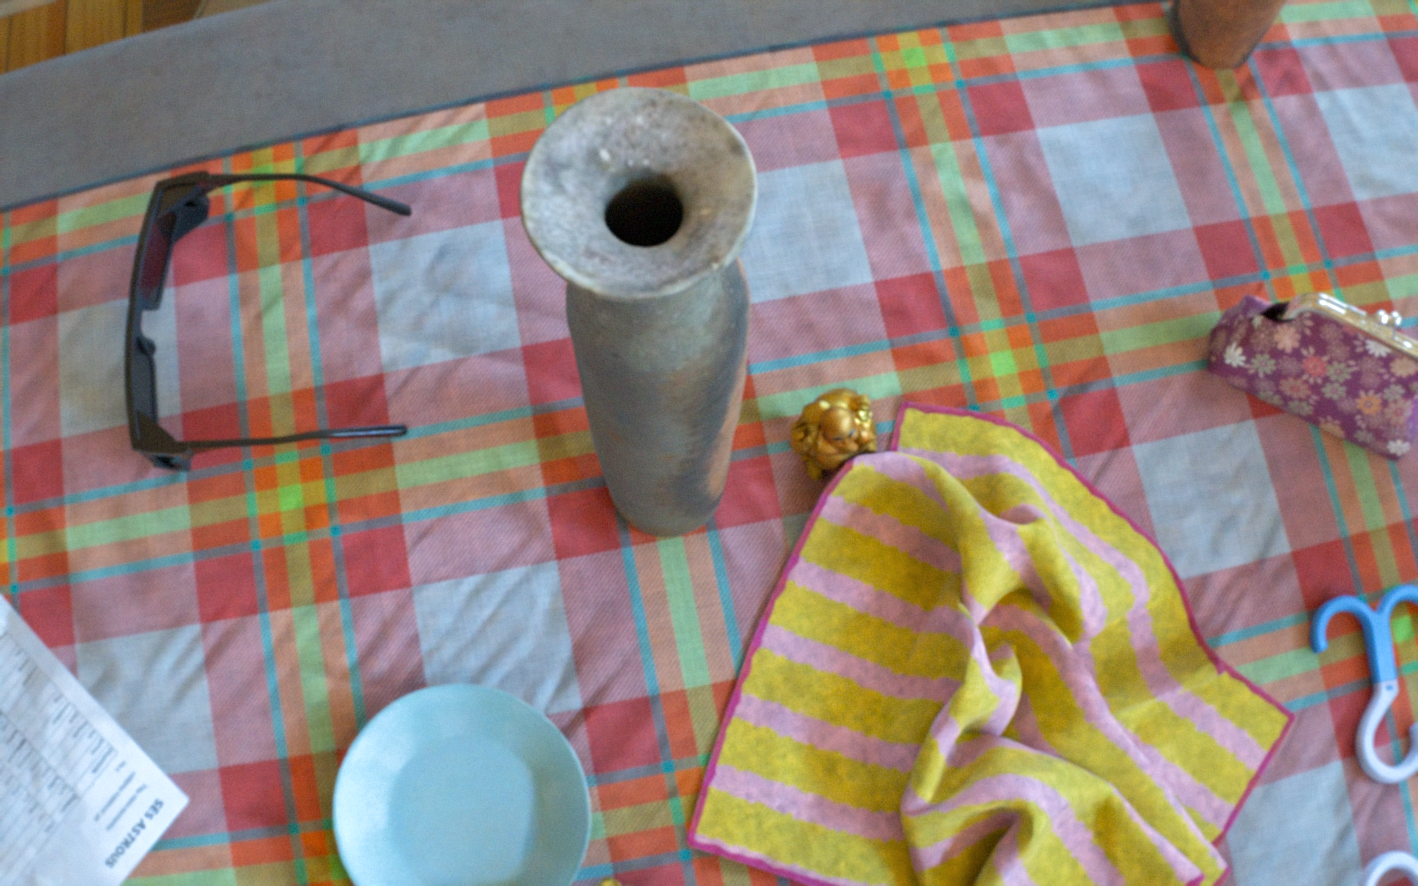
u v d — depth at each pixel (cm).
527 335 69.8
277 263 71.0
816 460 65.8
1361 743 62.5
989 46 75.2
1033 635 63.7
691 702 64.2
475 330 69.9
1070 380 69.1
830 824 62.0
